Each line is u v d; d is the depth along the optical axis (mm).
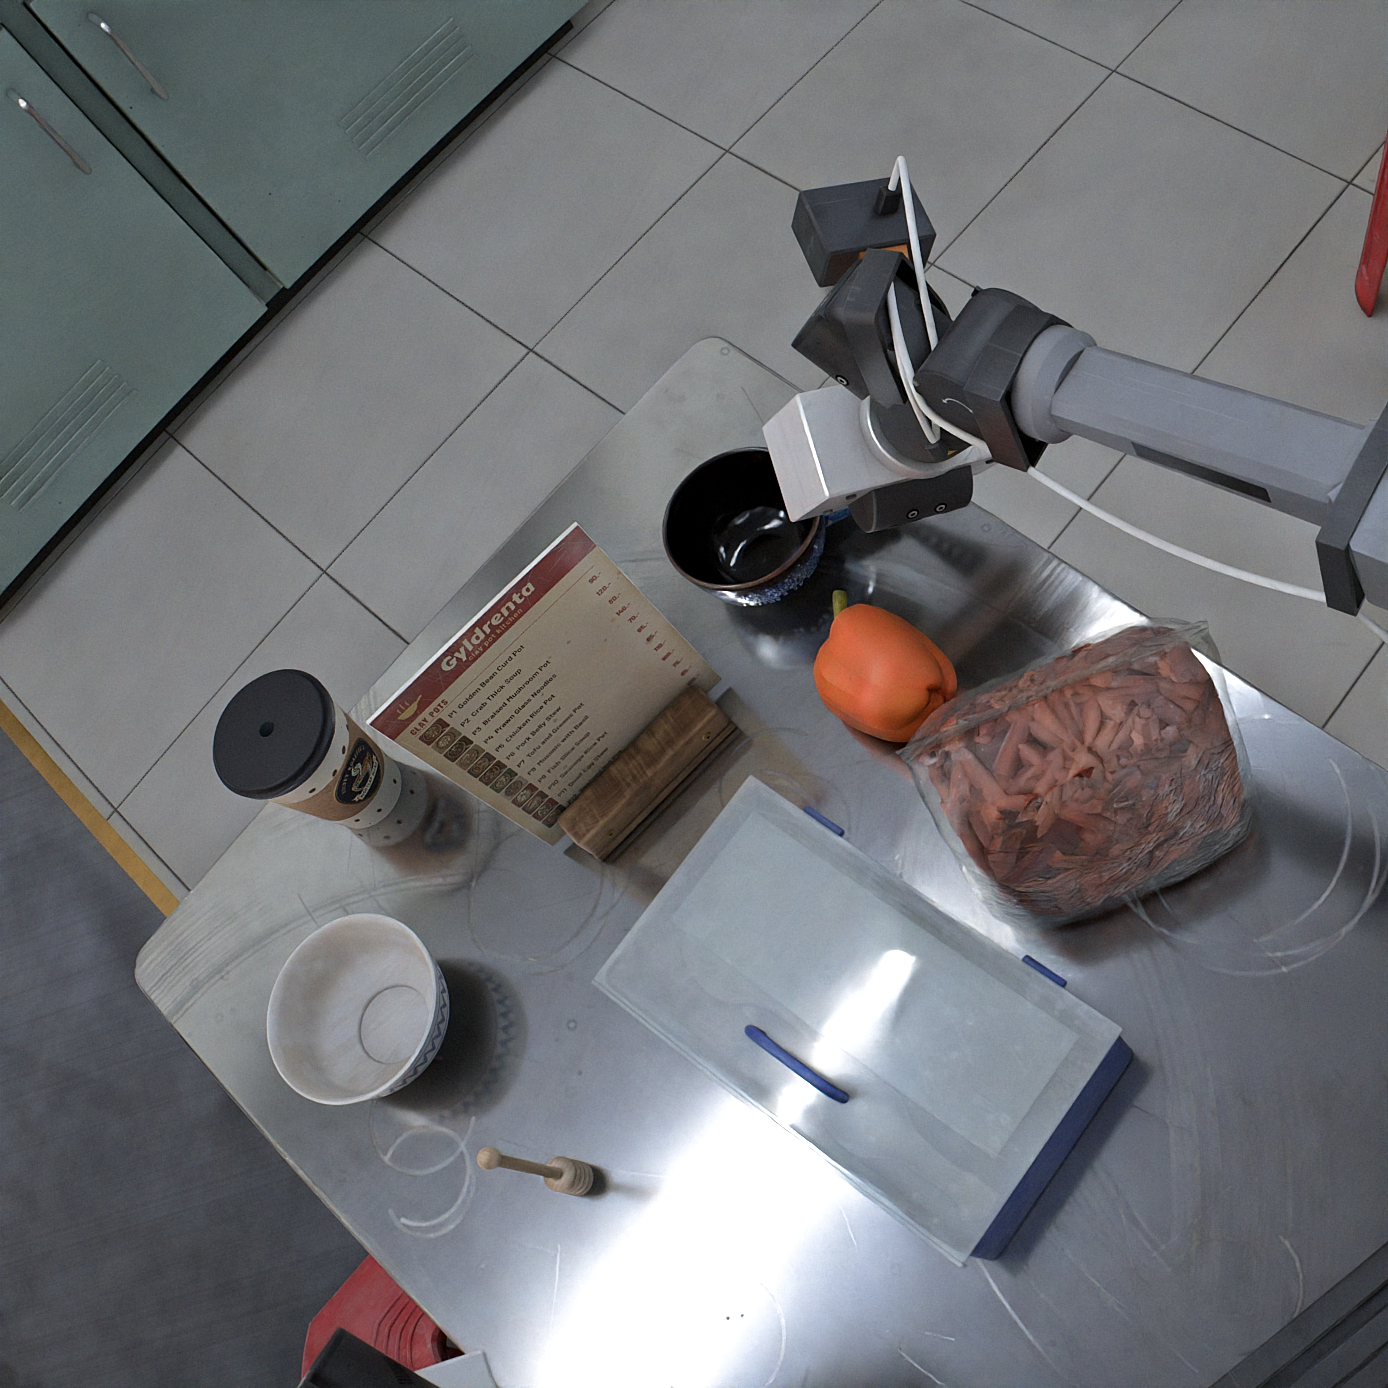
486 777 885
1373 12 2253
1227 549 1889
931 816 974
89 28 1683
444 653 803
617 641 911
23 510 1901
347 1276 1582
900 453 874
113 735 1895
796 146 2226
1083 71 2244
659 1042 923
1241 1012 908
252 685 923
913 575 1048
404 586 1956
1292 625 1839
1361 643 1823
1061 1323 839
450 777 860
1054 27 2288
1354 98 2183
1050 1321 840
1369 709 1787
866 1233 867
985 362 749
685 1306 855
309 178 2052
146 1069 1697
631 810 969
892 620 958
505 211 2222
